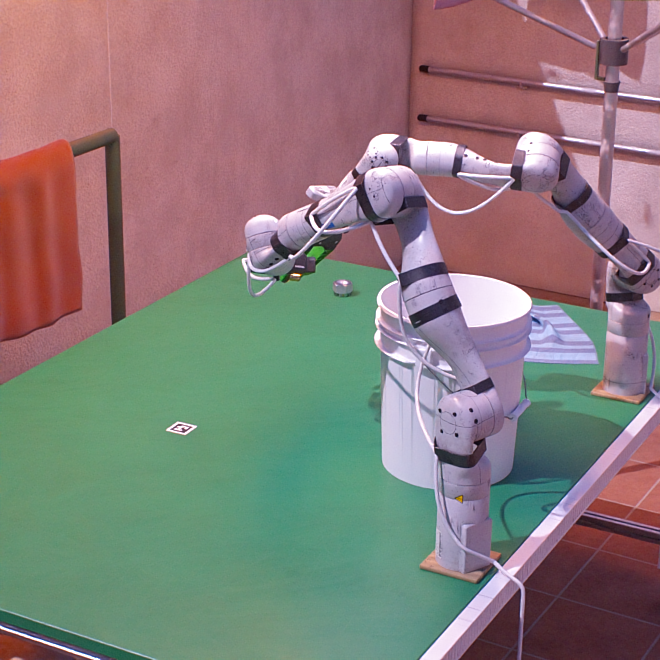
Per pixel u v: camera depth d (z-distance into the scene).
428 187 6.733
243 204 5.681
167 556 2.989
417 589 2.892
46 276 4.245
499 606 2.914
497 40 6.370
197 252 5.486
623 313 3.603
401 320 2.909
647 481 5.040
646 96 6.112
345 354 3.896
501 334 3.137
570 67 6.255
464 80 6.496
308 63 5.878
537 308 4.192
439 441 2.880
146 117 5.078
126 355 3.872
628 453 3.486
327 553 3.007
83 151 4.308
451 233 6.748
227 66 5.420
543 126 6.389
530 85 6.329
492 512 3.164
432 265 2.867
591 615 4.310
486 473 2.880
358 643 2.728
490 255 6.690
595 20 4.662
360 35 6.174
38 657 4.091
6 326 4.153
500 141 6.502
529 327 3.240
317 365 3.831
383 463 3.348
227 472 3.309
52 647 2.797
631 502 4.909
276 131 5.778
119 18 4.859
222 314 4.130
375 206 2.870
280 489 3.242
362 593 2.877
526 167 3.278
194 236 5.450
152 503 3.180
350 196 2.880
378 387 3.717
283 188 5.899
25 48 4.517
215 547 3.022
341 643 2.727
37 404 3.605
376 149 3.326
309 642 2.728
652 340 3.703
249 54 5.523
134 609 2.818
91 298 5.015
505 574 2.927
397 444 3.265
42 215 4.178
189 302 4.207
